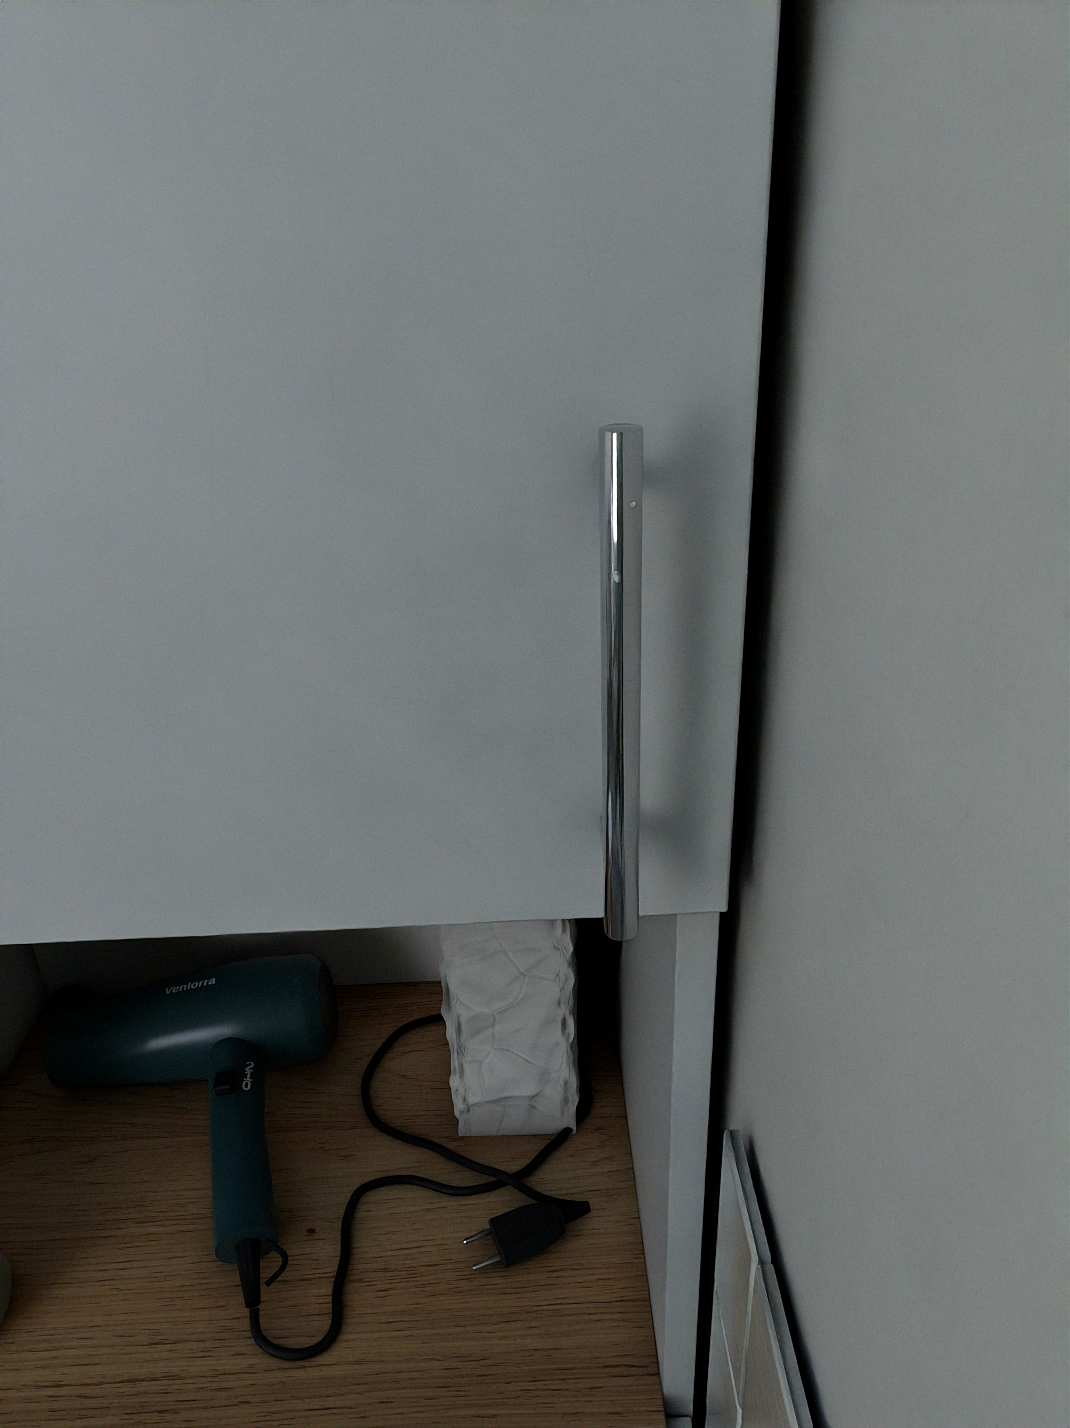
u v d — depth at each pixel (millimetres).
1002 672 181
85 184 271
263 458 305
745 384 298
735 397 300
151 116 264
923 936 224
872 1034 263
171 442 302
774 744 356
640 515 274
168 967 859
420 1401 563
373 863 373
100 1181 701
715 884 381
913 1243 239
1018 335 170
